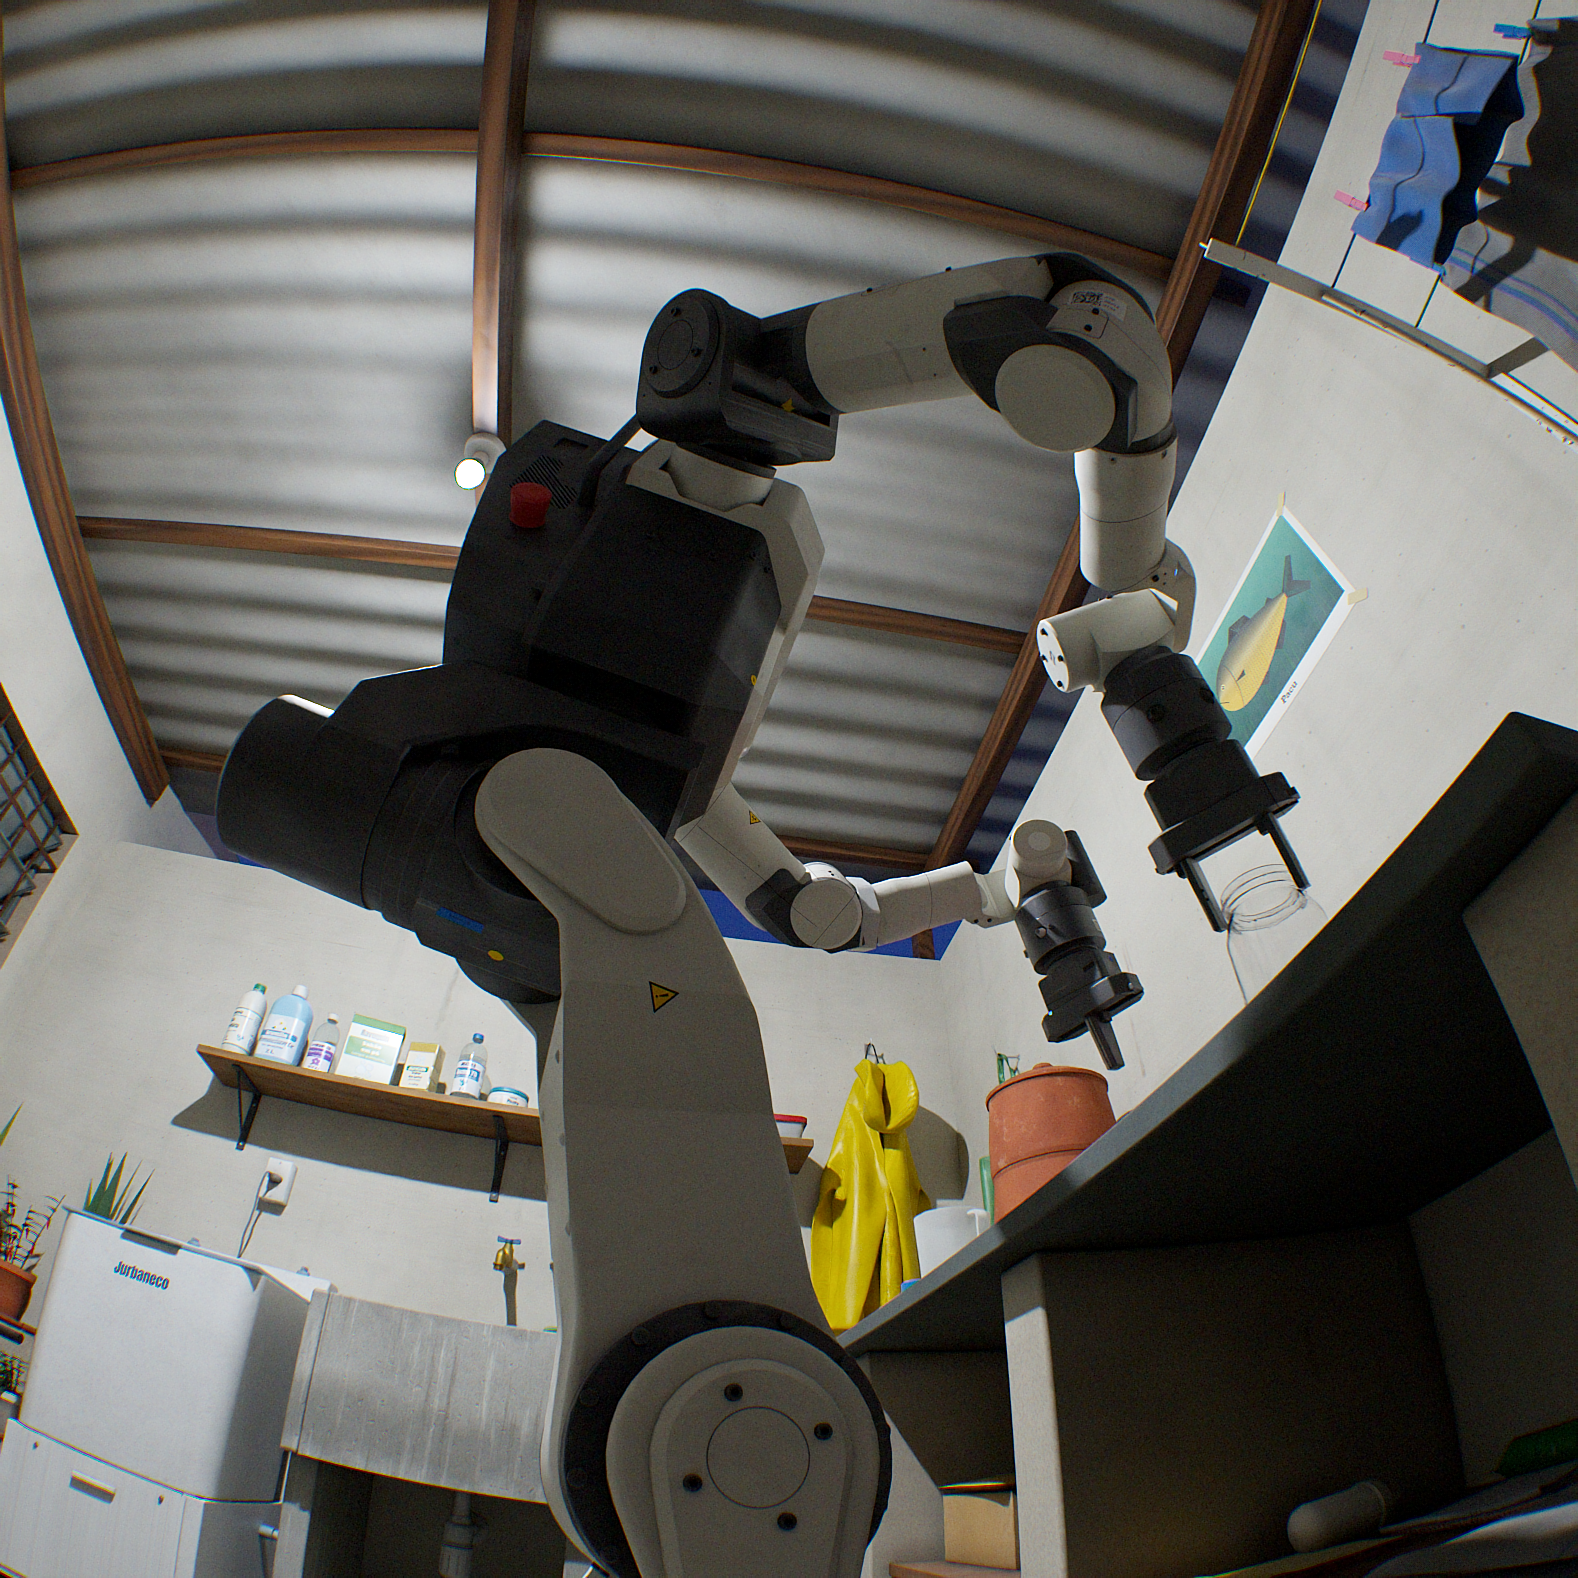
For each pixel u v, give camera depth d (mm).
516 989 533
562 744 595
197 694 2621
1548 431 753
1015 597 2346
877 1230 2136
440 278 1726
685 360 603
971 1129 2383
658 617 601
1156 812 635
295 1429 1193
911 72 1418
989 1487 939
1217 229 1465
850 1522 269
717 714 613
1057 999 905
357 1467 1177
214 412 1918
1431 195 609
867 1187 2231
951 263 1714
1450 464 932
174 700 2639
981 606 2371
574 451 748
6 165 1276
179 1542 947
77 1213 1319
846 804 2949
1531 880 327
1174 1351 713
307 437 1993
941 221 1647
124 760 2599
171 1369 1177
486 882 463
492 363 1726
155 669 2539
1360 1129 592
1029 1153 1412
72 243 1520
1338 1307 753
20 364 1624
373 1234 1964
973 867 3113
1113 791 1870
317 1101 2136
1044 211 1615
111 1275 1258
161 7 1146
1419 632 993
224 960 2410
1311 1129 581
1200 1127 561
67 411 1855
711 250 1706
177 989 2299
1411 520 1013
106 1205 1689
